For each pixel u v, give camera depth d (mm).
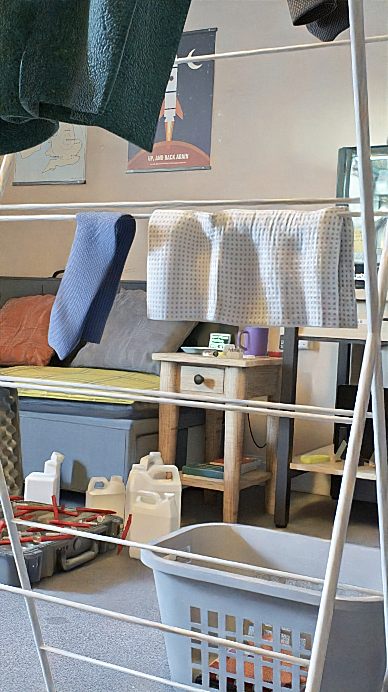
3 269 4212
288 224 1036
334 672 1389
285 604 1406
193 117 3701
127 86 810
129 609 1995
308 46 1128
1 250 4217
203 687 1512
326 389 3431
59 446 2920
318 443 3449
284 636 1874
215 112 3655
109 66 760
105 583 2176
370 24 3334
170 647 1548
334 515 3072
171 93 3751
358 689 1401
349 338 2743
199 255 1101
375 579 1633
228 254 1073
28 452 2983
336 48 3400
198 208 3698
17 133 962
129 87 812
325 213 1017
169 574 1510
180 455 3091
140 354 3242
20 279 3908
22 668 1640
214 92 3657
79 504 3043
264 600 1424
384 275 958
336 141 3403
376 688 1433
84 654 1721
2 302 3953
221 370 2753
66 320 1189
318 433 3449
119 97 805
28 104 831
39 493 2797
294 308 1030
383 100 3313
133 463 2808
